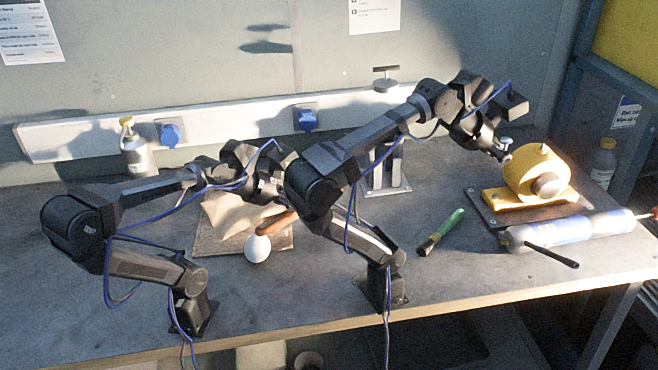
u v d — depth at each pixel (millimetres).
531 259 1112
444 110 815
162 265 853
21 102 1291
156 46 1265
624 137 1692
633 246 1135
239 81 1362
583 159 1721
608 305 1259
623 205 1382
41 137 1323
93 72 1277
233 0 1231
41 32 1197
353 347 1761
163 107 1369
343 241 854
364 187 1359
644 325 1316
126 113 1347
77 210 676
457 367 1637
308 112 1365
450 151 1511
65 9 1176
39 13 1171
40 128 1308
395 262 945
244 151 952
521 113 897
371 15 1314
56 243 709
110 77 1293
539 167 1152
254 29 1283
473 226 1214
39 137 1322
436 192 1337
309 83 1402
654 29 1227
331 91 1419
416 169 1435
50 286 1096
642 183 1740
